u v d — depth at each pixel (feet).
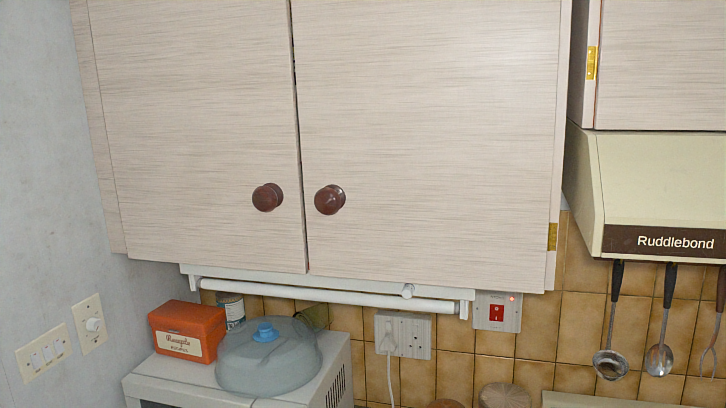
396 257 2.882
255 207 2.913
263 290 3.413
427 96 2.583
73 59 3.210
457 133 2.590
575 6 2.772
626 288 3.561
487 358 4.038
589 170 2.207
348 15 2.588
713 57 2.156
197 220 3.225
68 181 3.220
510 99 2.467
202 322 3.660
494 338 3.971
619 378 3.427
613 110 2.342
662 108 2.276
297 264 3.091
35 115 2.955
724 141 2.101
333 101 2.739
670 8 2.156
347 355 4.097
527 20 2.346
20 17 2.814
